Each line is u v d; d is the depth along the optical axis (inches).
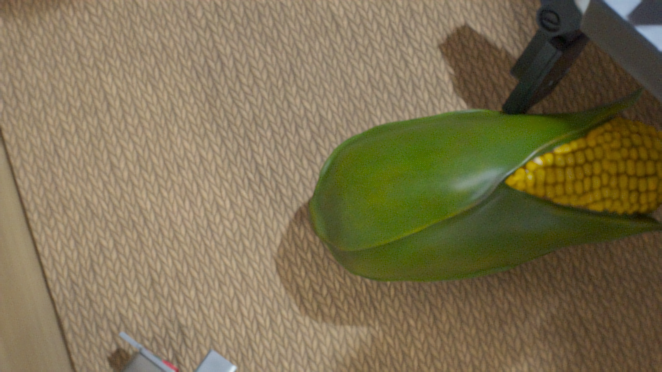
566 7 22.12
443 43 25.23
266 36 25.39
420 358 24.24
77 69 25.42
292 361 24.32
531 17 25.26
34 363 24.65
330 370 24.26
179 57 25.39
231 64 25.32
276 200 24.84
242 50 25.36
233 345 24.41
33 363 24.65
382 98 25.10
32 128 25.26
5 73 25.47
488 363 24.17
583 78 25.02
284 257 24.65
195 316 24.52
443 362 24.21
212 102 25.21
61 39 25.54
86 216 24.92
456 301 24.39
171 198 24.92
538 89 23.12
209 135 25.10
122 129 25.19
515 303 24.34
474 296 24.39
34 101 25.35
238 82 25.26
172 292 24.62
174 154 25.06
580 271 24.39
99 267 24.75
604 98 24.93
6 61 25.51
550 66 22.66
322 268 24.59
